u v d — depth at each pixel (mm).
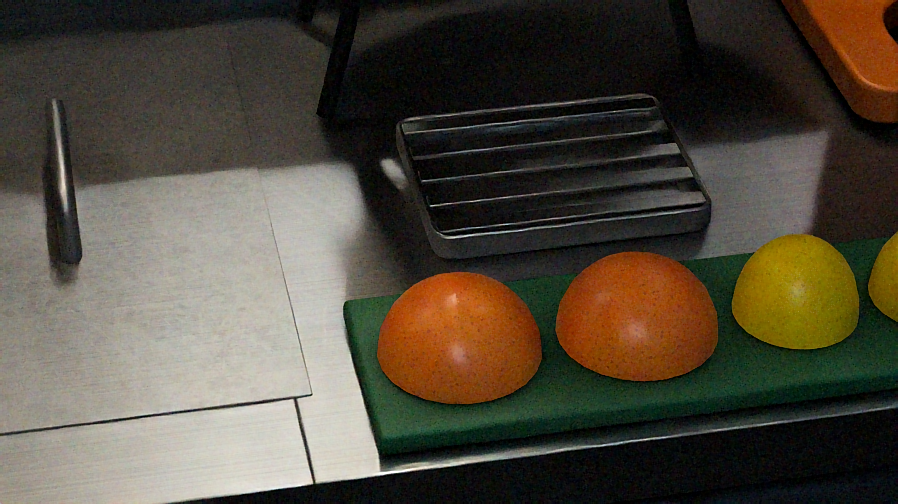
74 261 1058
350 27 1134
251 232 1080
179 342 1010
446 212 1092
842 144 1149
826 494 1020
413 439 945
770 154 1141
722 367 981
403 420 950
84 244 1071
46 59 1210
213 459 947
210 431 962
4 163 1127
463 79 1199
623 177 1095
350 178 1121
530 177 1117
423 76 1201
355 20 1134
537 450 953
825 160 1137
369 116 1168
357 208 1100
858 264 1044
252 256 1064
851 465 994
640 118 1162
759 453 978
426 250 1071
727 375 976
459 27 1244
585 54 1221
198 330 1017
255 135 1153
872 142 1151
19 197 1103
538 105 1149
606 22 1250
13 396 978
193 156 1134
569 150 1138
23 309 1029
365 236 1080
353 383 989
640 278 975
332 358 1003
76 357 1000
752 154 1141
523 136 1125
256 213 1093
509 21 1250
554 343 994
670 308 969
